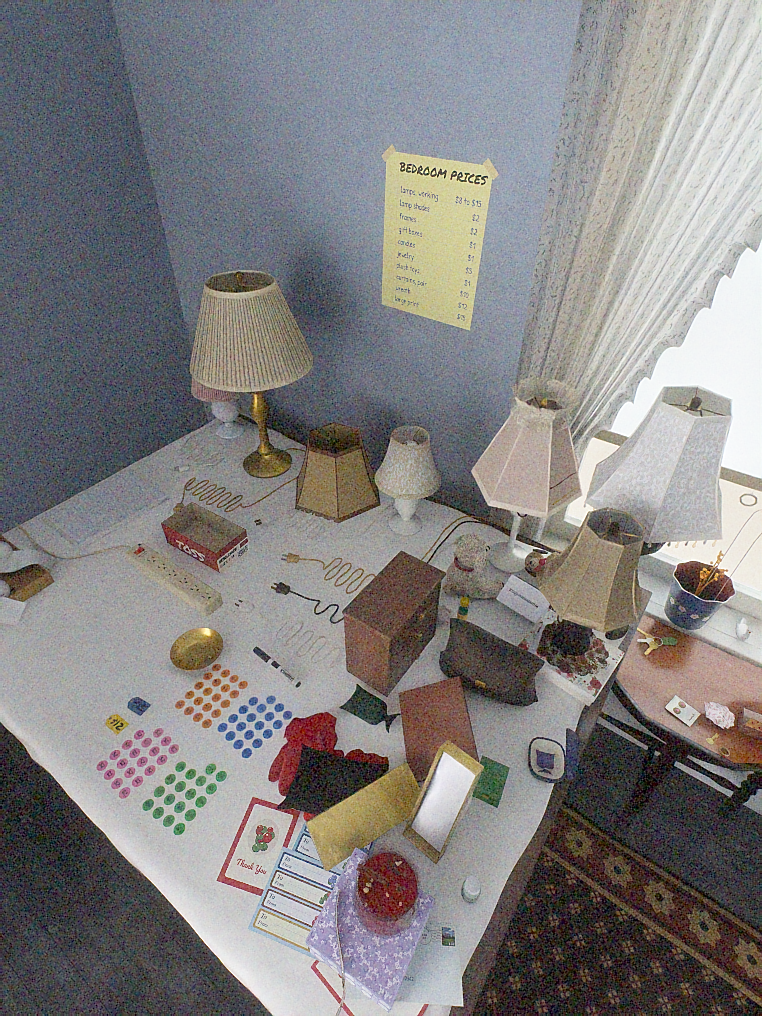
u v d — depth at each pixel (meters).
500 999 1.357
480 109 1.137
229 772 0.996
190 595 1.267
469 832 0.925
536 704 1.104
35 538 1.462
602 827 1.659
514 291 1.294
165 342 2.080
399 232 1.386
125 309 1.902
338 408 1.864
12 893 1.525
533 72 1.052
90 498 1.564
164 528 1.410
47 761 1.018
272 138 1.461
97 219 1.718
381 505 1.577
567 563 1.012
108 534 1.476
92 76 1.567
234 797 0.965
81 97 1.564
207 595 1.267
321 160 1.410
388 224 1.392
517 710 1.094
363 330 1.621
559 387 1.150
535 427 1.111
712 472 0.989
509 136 1.131
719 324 1.135
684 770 1.784
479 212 1.245
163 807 0.950
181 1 1.410
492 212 1.229
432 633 1.208
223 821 0.936
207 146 1.603
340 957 0.745
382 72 1.212
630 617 1.003
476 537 1.248
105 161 1.675
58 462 1.917
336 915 0.782
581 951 1.429
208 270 1.882
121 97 1.646
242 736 1.047
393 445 1.312
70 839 1.626
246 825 0.929
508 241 1.242
